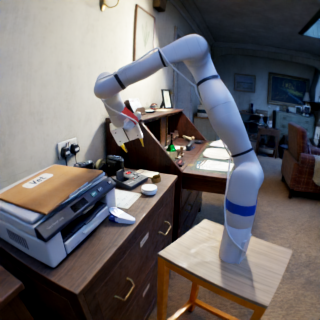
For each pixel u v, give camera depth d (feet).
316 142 16.307
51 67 2.842
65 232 1.931
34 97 2.668
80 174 2.502
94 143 4.294
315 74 15.967
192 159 5.017
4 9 1.695
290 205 7.937
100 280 1.872
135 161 4.488
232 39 15.494
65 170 2.611
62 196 1.944
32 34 2.301
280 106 18.466
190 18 10.049
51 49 2.736
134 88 5.570
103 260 1.885
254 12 9.008
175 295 4.168
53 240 1.663
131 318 2.726
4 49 1.953
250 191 1.904
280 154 14.464
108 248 2.062
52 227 1.673
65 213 1.876
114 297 2.150
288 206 7.868
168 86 8.102
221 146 6.310
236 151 2.114
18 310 1.274
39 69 2.628
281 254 2.249
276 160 14.053
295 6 6.871
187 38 1.894
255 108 19.383
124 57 4.818
